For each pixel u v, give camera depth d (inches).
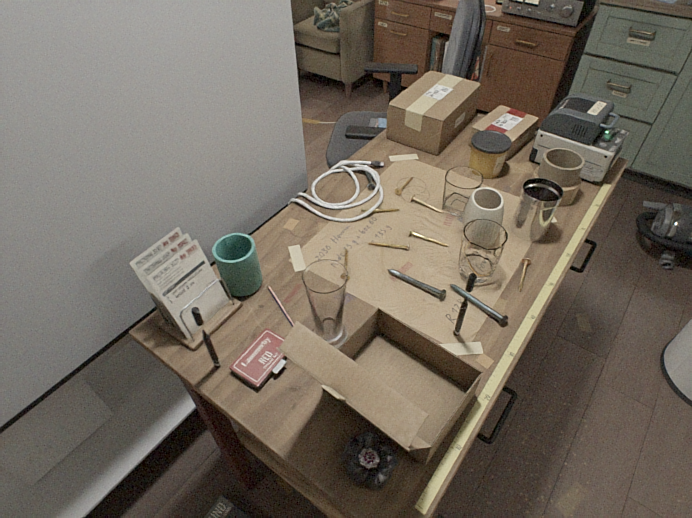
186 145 35.09
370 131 65.97
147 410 55.29
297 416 28.44
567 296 77.24
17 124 25.26
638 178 97.31
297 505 55.93
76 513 47.61
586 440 60.53
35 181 27.33
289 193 48.59
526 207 36.59
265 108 40.23
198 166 36.95
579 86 91.07
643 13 78.11
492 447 60.20
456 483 57.24
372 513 24.58
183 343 32.17
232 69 35.49
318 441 27.33
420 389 29.34
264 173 43.90
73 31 25.51
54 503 48.33
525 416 63.01
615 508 54.86
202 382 30.22
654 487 56.35
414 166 46.40
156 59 30.14
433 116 45.13
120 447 52.26
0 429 32.94
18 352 31.25
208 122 35.84
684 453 59.07
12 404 32.62
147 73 30.06
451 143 49.19
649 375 66.79
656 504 55.04
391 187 44.11
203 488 57.55
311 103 125.78
